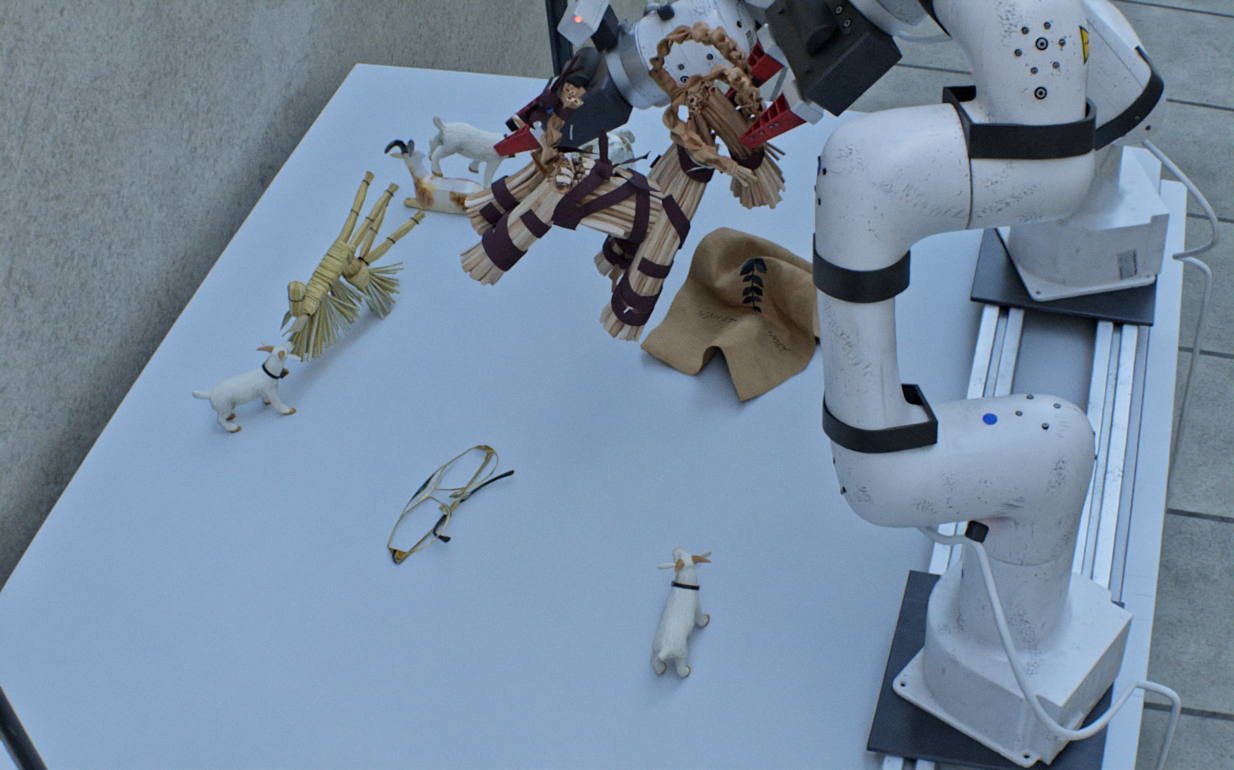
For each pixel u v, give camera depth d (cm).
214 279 180.4
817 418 158.1
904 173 101.9
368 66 208.1
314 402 165.2
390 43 226.5
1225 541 240.1
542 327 170.3
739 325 163.8
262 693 140.1
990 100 101.5
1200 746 215.1
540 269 176.8
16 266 152.8
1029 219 104.6
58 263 159.6
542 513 152.4
